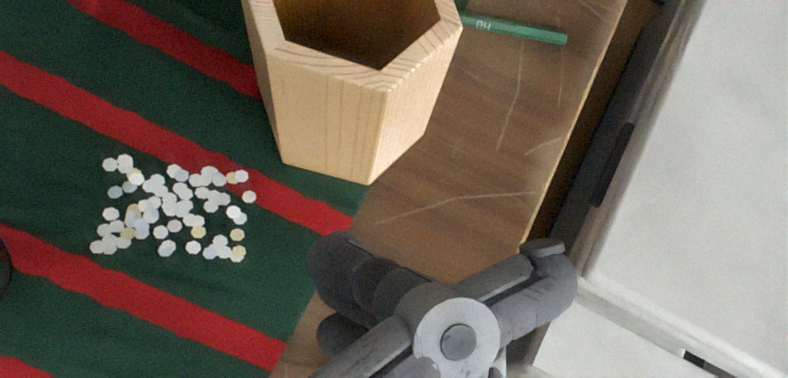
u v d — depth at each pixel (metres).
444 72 0.263
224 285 0.283
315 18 0.282
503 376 0.186
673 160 0.369
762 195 0.386
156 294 0.273
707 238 0.367
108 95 0.283
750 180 0.385
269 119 0.298
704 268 0.362
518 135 0.347
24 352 0.254
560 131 0.356
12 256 0.259
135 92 0.287
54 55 0.279
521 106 0.351
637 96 0.431
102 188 0.275
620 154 0.387
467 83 0.343
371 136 0.256
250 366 0.280
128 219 0.273
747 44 0.406
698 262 0.361
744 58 0.403
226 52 0.303
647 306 0.347
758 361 0.362
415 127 0.298
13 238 0.260
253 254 0.289
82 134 0.276
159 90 0.290
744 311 0.365
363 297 0.170
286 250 0.294
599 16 0.380
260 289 0.287
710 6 0.402
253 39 0.240
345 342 0.201
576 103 0.363
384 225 0.313
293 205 0.299
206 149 0.292
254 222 0.292
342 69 0.216
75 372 0.259
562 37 0.358
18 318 0.256
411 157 0.324
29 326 0.257
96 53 0.285
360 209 0.311
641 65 0.471
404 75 0.223
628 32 0.557
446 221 0.324
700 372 0.393
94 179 0.274
